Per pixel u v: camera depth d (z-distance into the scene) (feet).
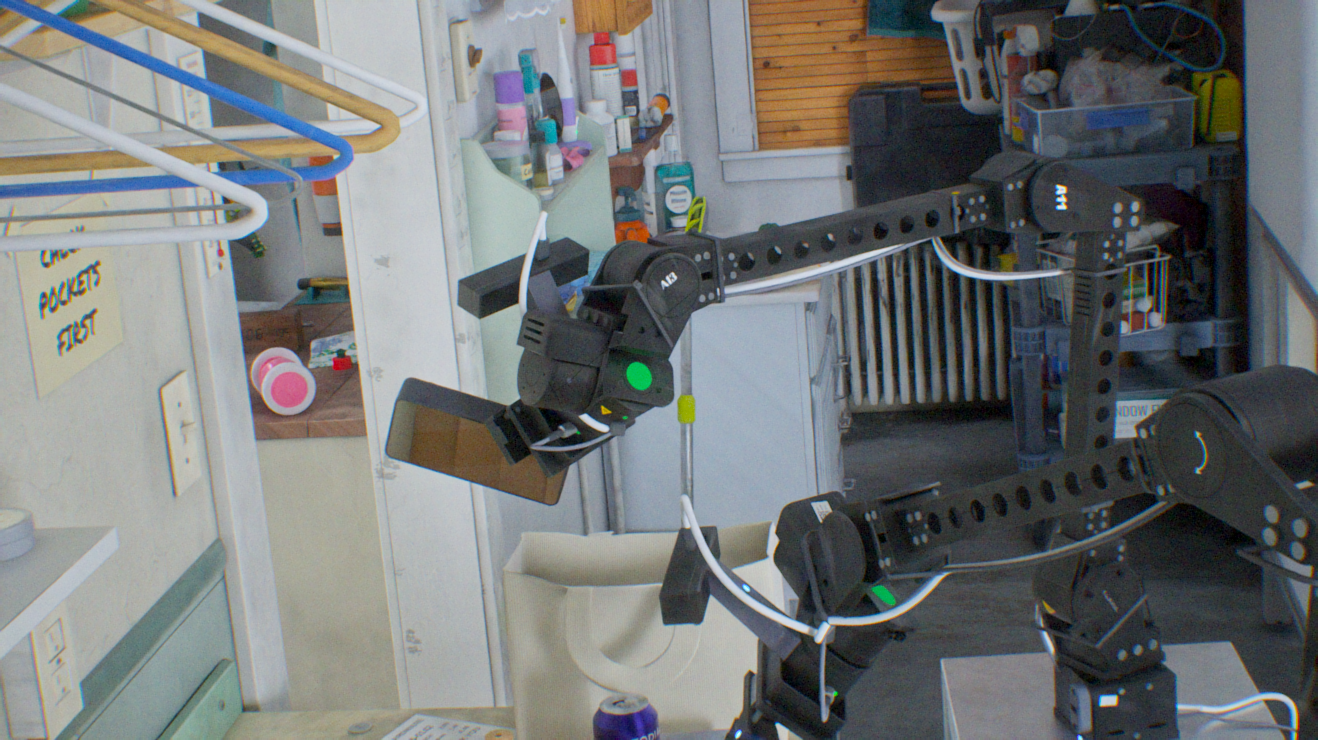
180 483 7.150
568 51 14.670
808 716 5.236
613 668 6.579
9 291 5.995
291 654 12.131
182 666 7.144
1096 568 6.548
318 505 11.872
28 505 6.050
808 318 14.772
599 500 15.036
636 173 16.453
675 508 15.221
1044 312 16.618
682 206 16.601
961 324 20.364
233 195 3.469
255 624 7.678
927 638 15.190
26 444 6.056
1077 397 6.578
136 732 6.735
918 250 19.633
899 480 18.614
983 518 4.822
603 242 13.482
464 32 11.197
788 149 20.070
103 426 6.593
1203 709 6.858
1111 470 4.235
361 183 10.913
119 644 6.617
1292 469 3.873
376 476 11.336
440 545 11.370
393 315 11.073
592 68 14.848
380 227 10.960
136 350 6.881
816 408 14.934
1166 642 14.767
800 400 14.890
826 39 19.842
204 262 7.341
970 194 6.170
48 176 6.285
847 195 20.193
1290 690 13.858
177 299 7.256
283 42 4.541
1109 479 4.246
